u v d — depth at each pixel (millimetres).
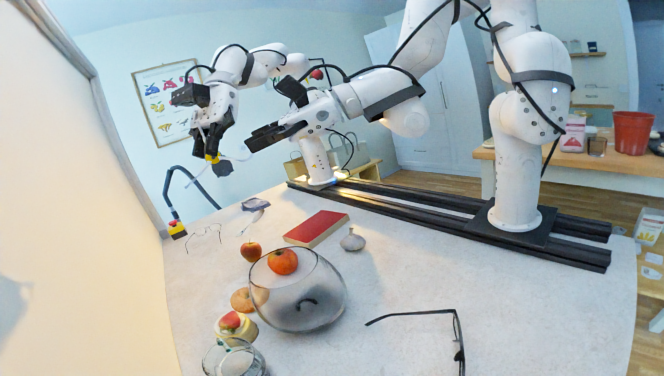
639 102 1889
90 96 617
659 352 311
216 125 432
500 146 394
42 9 202
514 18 258
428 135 2677
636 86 1081
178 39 1490
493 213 489
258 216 907
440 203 673
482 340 266
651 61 1454
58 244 211
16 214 148
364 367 280
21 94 196
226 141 1943
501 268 390
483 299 339
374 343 320
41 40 257
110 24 1093
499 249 441
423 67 397
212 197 1950
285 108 2208
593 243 339
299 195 1062
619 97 1262
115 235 438
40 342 96
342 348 323
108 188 537
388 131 3106
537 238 375
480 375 214
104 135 688
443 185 2519
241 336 346
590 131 640
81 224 304
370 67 365
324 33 2277
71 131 390
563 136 629
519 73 253
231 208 1104
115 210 519
